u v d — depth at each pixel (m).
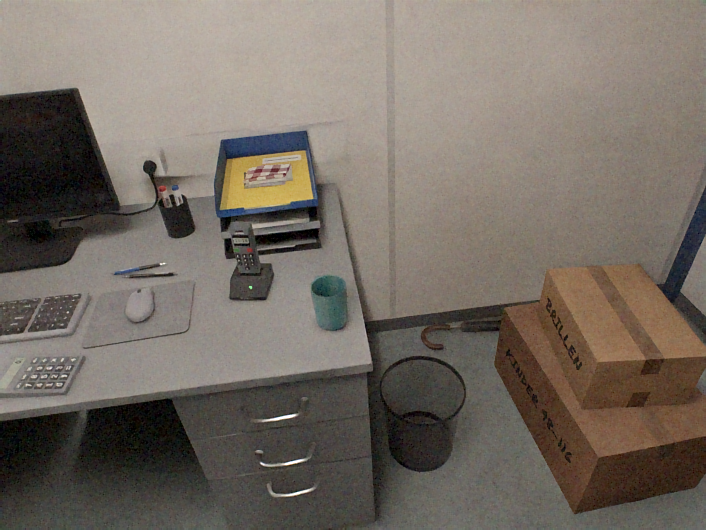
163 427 1.778
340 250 1.323
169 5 1.291
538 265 1.995
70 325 1.123
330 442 1.182
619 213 1.889
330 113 1.516
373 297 1.986
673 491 1.485
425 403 1.714
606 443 1.306
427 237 1.843
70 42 1.314
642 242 1.992
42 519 1.534
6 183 1.251
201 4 1.299
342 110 1.515
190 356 1.046
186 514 1.522
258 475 1.227
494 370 1.903
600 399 1.364
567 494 1.476
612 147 1.712
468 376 1.886
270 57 1.398
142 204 1.585
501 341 1.804
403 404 1.706
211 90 1.432
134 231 1.457
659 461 1.345
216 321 1.128
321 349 1.041
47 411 0.968
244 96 1.454
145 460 1.677
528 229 1.880
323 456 1.213
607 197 1.837
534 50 1.480
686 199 1.889
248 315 1.138
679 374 1.305
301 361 1.017
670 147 1.742
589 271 1.558
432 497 1.522
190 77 1.403
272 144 1.499
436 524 1.457
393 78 1.475
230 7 1.312
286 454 1.189
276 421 1.035
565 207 1.840
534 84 1.543
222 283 1.238
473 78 1.507
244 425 1.103
